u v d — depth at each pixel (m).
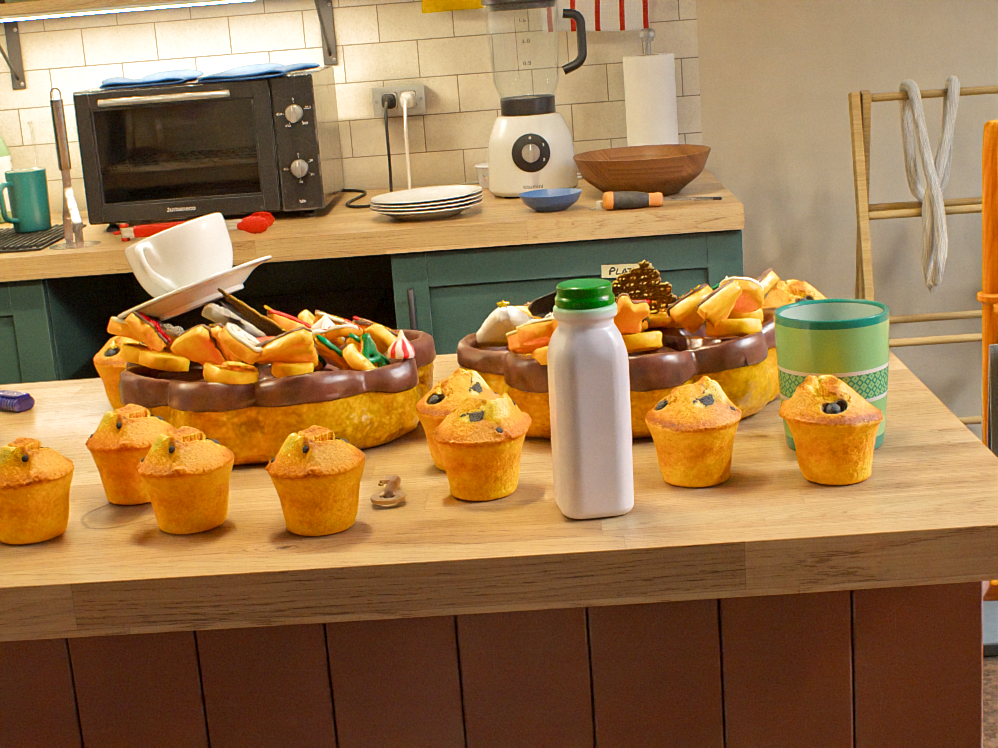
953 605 1.211
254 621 1.104
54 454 1.193
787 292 1.570
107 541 1.184
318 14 3.146
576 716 1.238
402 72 3.281
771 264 3.356
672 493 1.196
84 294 3.005
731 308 1.362
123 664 1.236
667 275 2.744
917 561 1.083
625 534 1.114
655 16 3.244
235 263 2.727
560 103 3.288
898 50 3.248
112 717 1.247
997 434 1.599
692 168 2.838
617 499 1.146
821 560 1.085
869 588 1.089
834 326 1.223
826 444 1.169
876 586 1.088
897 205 3.084
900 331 3.383
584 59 2.996
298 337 1.323
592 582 1.092
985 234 1.585
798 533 1.089
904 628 1.216
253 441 1.340
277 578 1.096
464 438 1.195
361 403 1.359
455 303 2.764
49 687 1.242
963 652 1.219
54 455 1.191
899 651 1.220
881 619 1.214
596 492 1.143
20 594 1.103
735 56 3.258
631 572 1.089
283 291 3.358
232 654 1.232
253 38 3.271
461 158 3.319
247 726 1.246
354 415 1.351
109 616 1.105
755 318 1.416
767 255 3.351
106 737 1.251
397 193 2.919
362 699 1.239
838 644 1.220
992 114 3.274
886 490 1.164
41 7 3.049
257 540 1.161
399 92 3.243
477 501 1.212
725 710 1.235
